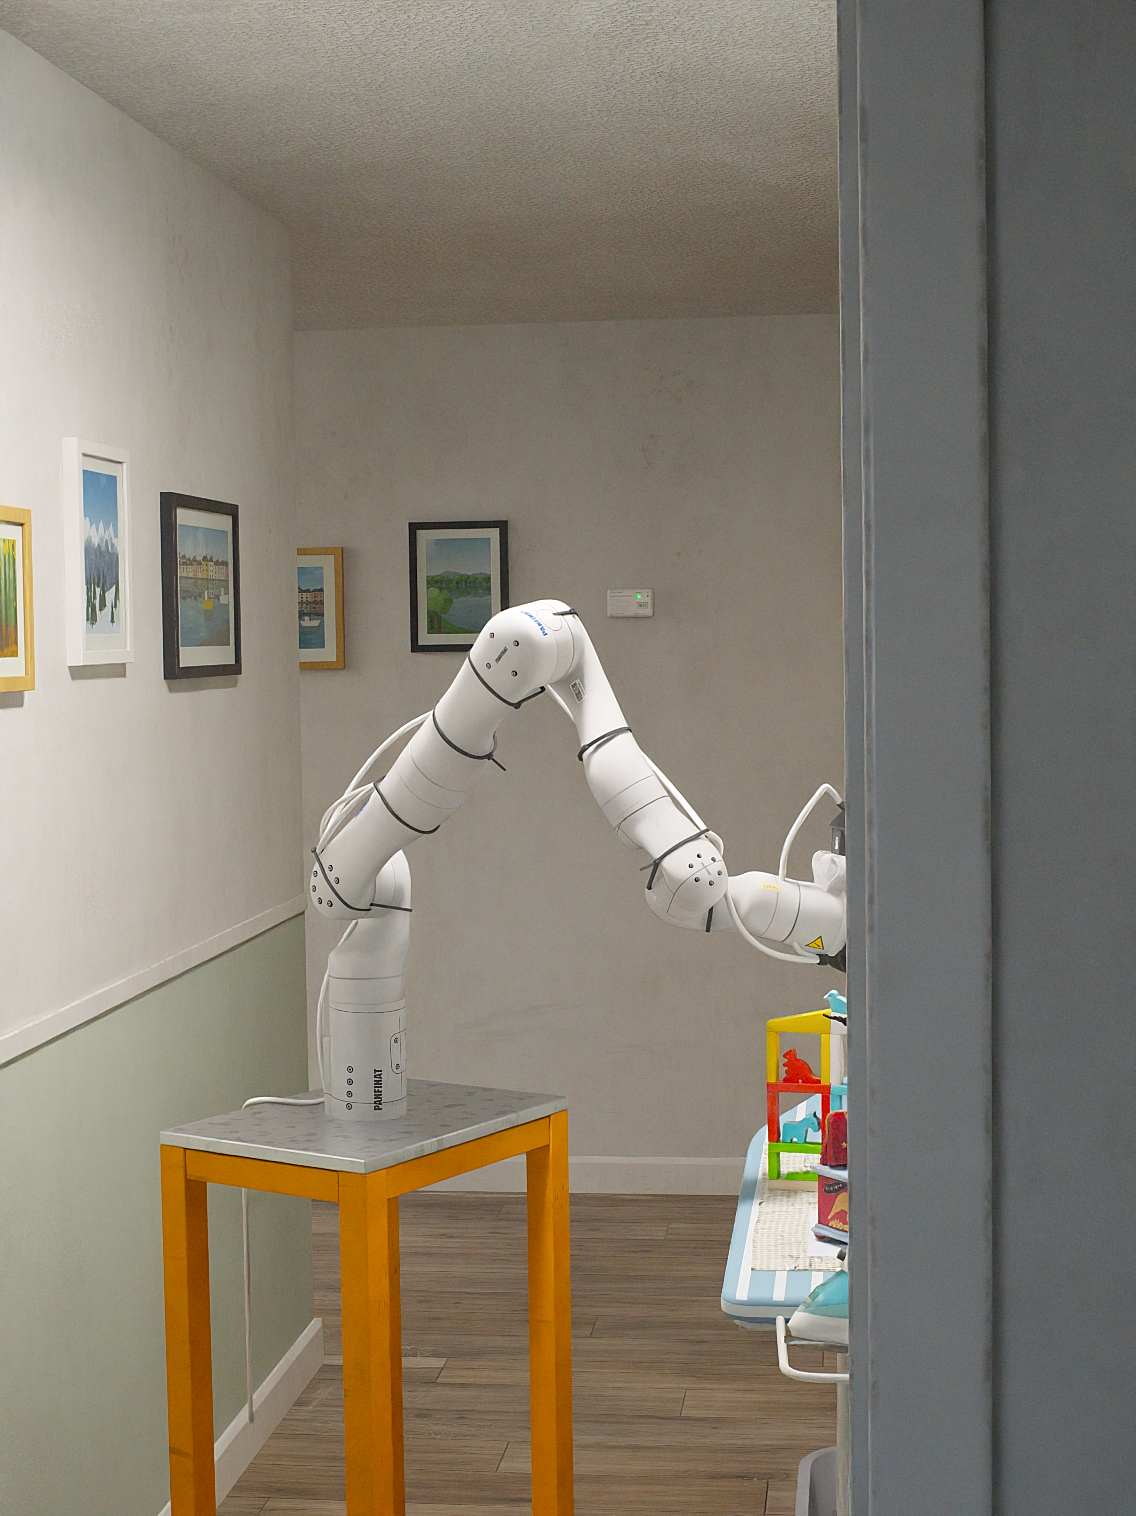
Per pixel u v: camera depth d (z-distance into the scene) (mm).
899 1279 939
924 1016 932
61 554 3264
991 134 926
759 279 5359
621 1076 6135
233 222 4180
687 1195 6105
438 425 6104
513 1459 4161
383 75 3344
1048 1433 951
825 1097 2511
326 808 6197
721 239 4802
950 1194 934
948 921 929
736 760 6052
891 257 918
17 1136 3071
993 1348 952
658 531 6046
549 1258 2904
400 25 3069
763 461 6002
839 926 2535
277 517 4486
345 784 6187
